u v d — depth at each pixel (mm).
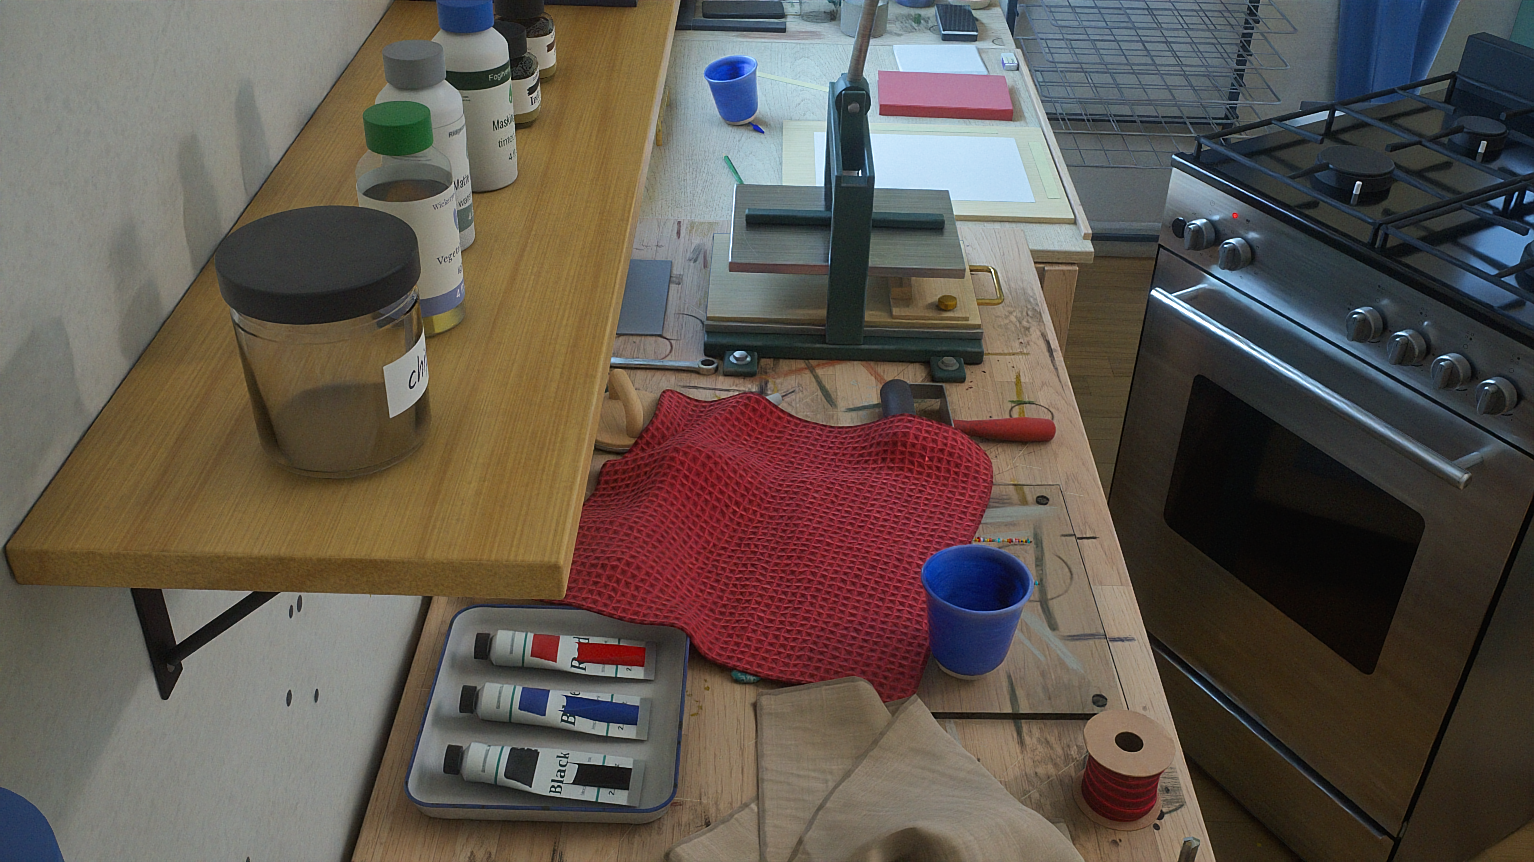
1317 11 3323
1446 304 1607
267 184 808
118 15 627
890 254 1545
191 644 683
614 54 995
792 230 1587
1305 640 1939
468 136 786
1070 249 1921
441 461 593
